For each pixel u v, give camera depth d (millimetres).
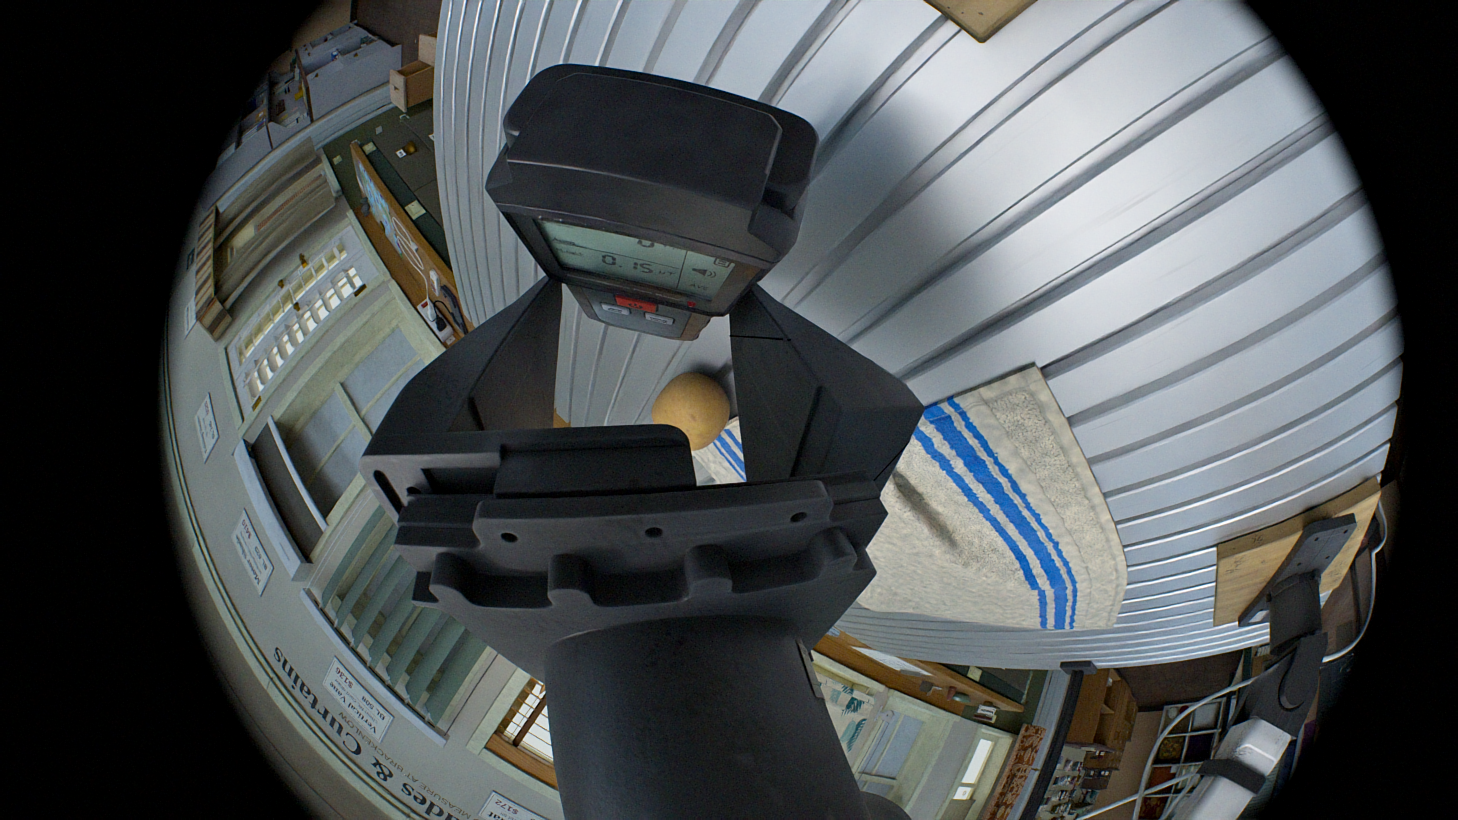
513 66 159
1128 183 92
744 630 57
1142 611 261
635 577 52
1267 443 99
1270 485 105
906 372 244
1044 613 345
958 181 136
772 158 50
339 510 554
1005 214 144
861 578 64
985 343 187
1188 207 84
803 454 84
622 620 51
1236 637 187
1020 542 280
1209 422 127
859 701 1133
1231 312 88
